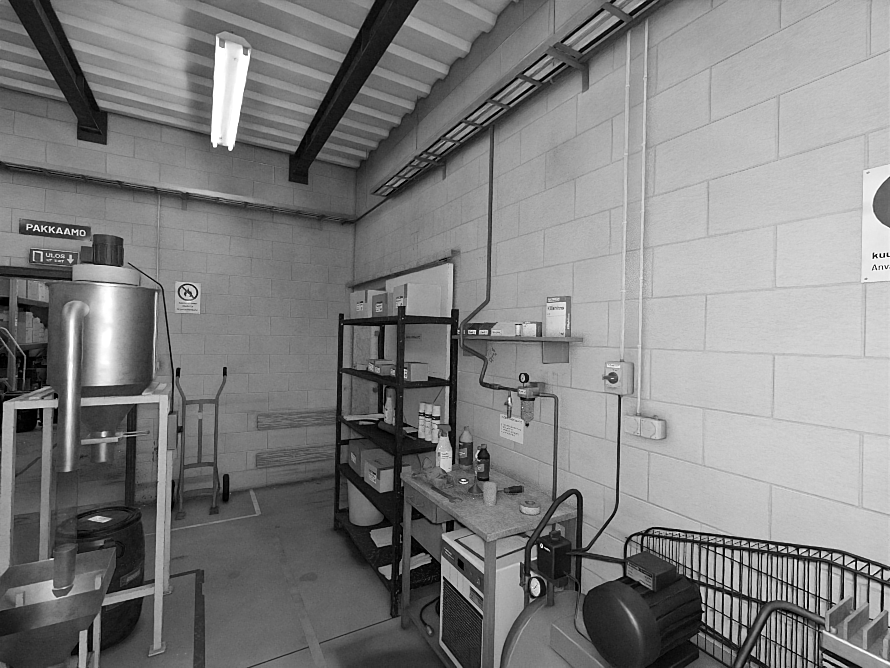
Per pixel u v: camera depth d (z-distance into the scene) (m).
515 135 2.363
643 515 1.633
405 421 3.399
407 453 2.475
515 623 1.481
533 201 2.221
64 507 3.762
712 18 1.451
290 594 2.585
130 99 3.469
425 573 2.603
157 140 3.883
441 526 2.724
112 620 2.095
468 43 2.769
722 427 1.393
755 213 1.324
